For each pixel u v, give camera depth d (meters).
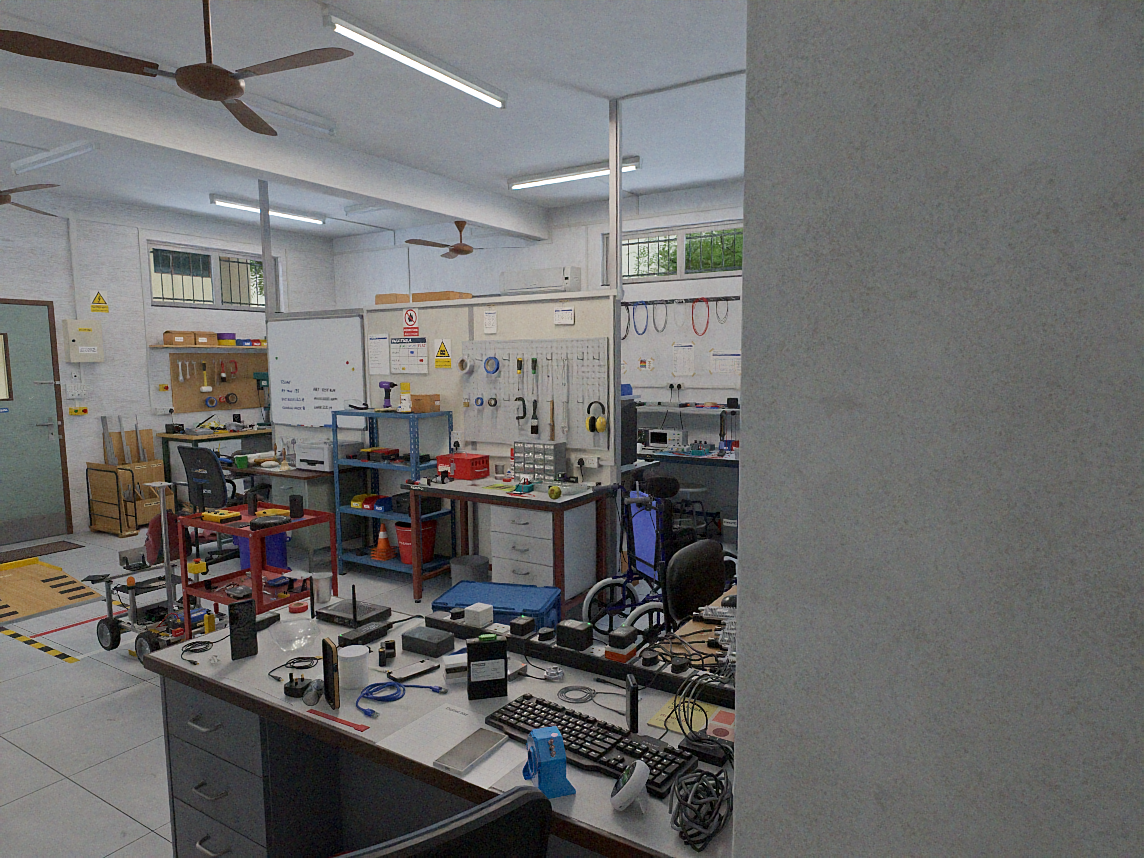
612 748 1.432
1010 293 0.492
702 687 1.551
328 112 4.374
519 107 4.313
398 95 4.102
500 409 4.819
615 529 4.456
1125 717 0.481
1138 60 0.445
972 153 0.496
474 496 4.238
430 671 1.829
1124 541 0.472
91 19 3.165
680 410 6.311
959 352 0.512
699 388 6.555
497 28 3.281
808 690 0.593
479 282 7.763
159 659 1.921
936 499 0.529
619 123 4.193
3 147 5.032
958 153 0.500
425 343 5.118
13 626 4.294
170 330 7.116
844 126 0.537
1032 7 0.470
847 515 0.563
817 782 0.597
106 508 6.584
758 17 0.562
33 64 3.486
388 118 4.491
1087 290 0.470
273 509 3.500
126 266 6.888
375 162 5.311
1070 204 0.470
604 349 4.357
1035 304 0.485
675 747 1.466
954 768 0.540
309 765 1.876
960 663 0.531
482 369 4.866
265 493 8.267
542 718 1.539
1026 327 0.489
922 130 0.510
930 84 0.505
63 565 5.578
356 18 3.165
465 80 3.782
